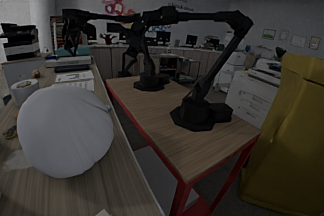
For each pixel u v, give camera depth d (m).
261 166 0.993
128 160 0.437
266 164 0.963
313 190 0.840
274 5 5.813
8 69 1.405
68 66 1.272
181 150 0.462
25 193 0.274
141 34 0.462
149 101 0.755
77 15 0.526
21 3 3.539
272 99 1.776
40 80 0.958
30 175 0.323
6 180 0.283
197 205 1.017
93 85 0.951
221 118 0.646
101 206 0.301
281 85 1.102
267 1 6.045
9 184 0.277
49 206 0.268
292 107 0.772
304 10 4.704
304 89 0.691
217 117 0.636
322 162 0.753
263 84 1.853
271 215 1.053
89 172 0.378
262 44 6.930
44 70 1.193
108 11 5.300
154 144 0.492
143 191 0.353
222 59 0.505
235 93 2.351
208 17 0.439
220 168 1.543
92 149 0.335
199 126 0.581
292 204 0.968
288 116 0.798
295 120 0.771
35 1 3.272
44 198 0.281
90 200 0.309
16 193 0.264
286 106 0.897
